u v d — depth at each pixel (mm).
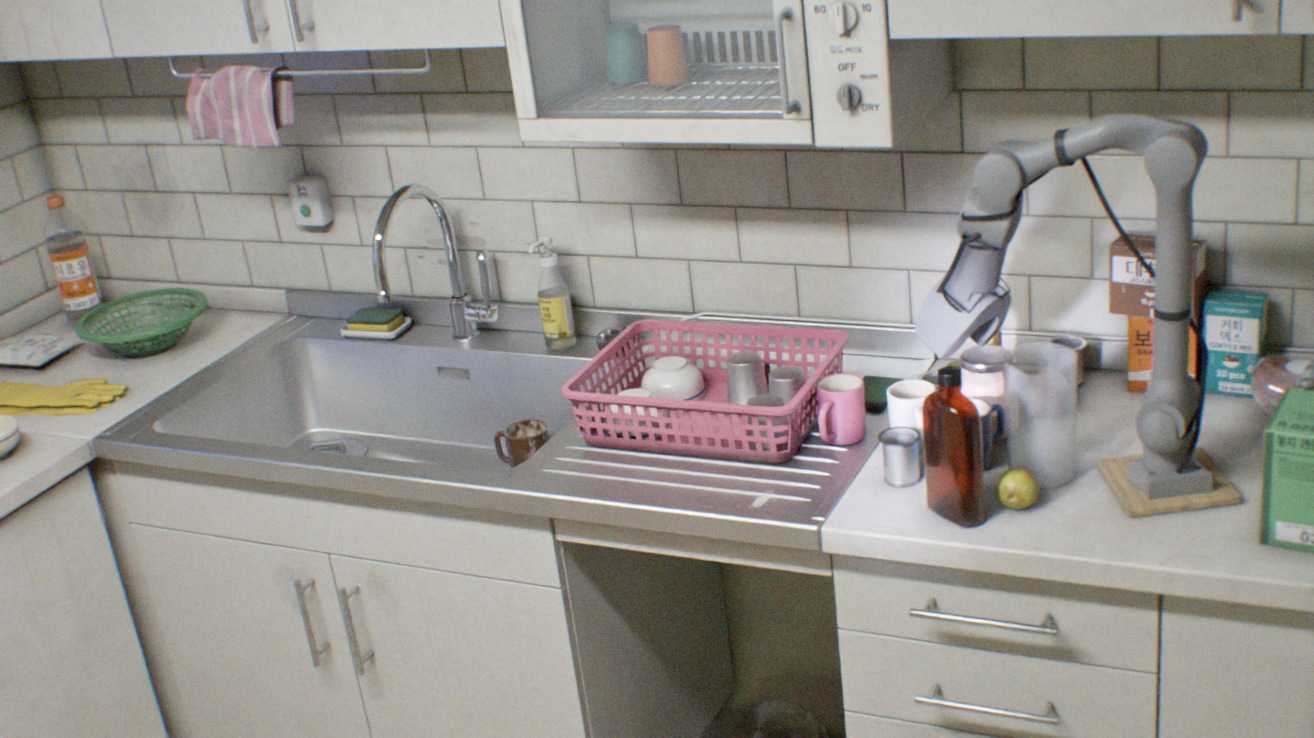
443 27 2383
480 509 2427
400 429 3033
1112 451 2232
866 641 2218
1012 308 2519
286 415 3069
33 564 2635
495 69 2746
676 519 2230
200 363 2979
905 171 2501
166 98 3095
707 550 2277
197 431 2848
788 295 2684
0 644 2581
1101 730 2112
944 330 2203
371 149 2932
